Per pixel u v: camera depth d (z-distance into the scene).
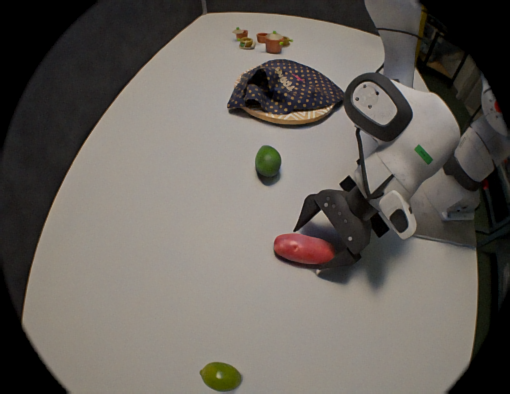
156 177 0.517
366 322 0.380
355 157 0.541
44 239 0.444
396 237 0.452
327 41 0.840
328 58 0.758
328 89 0.606
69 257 0.428
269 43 0.712
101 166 0.538
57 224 0.464
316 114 0.562
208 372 0.305
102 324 0.370
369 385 0.321
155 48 0.791
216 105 0.619
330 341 0.369
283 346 0.368
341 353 0.357
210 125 0.583
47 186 0.468
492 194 1.364
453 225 0.446
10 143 0.294
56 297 0.382
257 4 0.965
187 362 0.351
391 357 0.343
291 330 0.381
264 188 0.502
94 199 0.494
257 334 0.379
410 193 0.272
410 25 0.222
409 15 0.204
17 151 0.325
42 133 0.398
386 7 0.214
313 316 0.391
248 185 0.505
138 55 0.707
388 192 0.274
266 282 0.420
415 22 0.213
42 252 0.428
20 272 0.363
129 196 0.496
